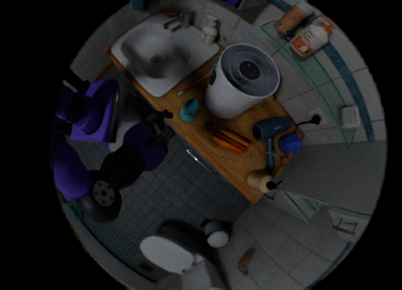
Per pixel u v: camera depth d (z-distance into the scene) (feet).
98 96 1.562
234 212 5.029
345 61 0.827
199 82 2.047
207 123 1.983
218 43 2.133
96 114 1.422
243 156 2.156
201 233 4.744
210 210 4.847
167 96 1.944
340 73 1.023
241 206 5.092
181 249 3.144
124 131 3.538
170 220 4.533
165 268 2.985
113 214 0.448
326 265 1.200
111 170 0.505
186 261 3.135
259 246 3.177
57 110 0.524
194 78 2.033
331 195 1.337
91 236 3.235
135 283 2.798
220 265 3.437
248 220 4.486
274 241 2.965
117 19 1.992
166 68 2.306
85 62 2.536
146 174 4.430
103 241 3.732
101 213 0.389
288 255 2.279
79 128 1.217
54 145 0.224
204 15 1.686
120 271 2.876
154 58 2.220
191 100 1.489
